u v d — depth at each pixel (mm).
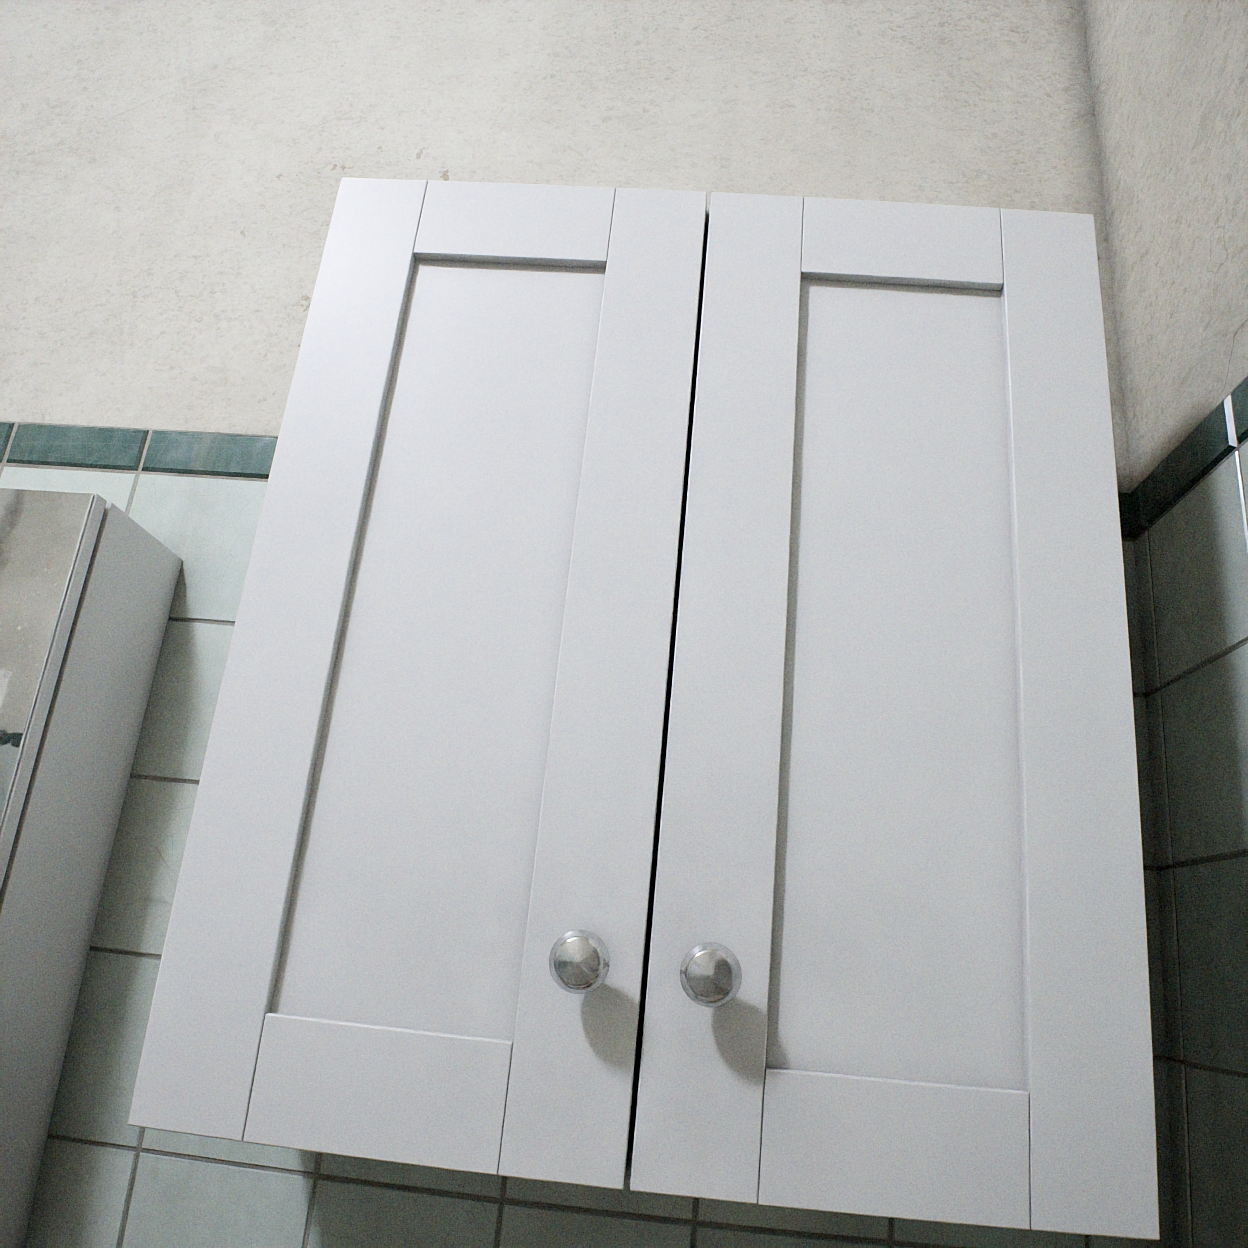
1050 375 666
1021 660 604
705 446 660
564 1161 526
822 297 703
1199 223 803
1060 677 599
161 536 932
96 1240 740
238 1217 743
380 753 610
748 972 553
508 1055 544
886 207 717
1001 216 711
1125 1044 531
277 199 1060
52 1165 759
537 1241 730
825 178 1037
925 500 649
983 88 1069
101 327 1016
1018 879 570
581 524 645
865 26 1106
